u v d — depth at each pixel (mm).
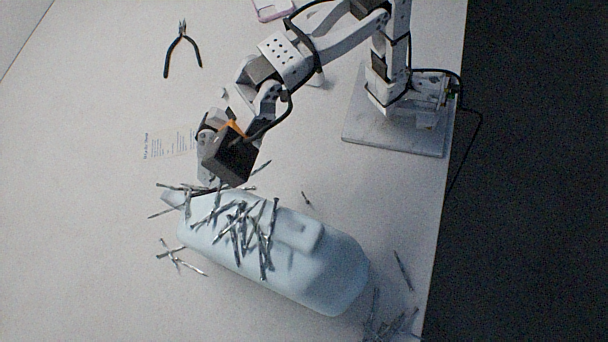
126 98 748
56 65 825
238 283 568
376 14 398
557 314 1198
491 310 1239
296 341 524
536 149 1437
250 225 442
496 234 1336
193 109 711
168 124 706
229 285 569
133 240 622
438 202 572
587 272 1232
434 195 578
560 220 1318
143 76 765
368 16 399
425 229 559
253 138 351
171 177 659
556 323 1187
